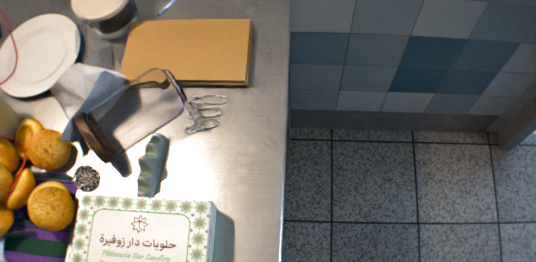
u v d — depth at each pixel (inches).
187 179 28.26
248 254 26.19
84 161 29.13
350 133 62.64
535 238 54.92
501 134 59.96
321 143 62.28
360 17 38.94
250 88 30.61
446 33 40.06
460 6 36.15
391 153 61.11
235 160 28.60
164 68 30.57
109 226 24.88
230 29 31.56
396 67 46.55
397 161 60.60
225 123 29.67
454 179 59.06
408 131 62.26
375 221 57.51
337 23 40.03
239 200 27.54
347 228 57.37
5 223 25.70
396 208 58.02
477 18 37.43
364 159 61.00
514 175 58.67
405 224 57.09
